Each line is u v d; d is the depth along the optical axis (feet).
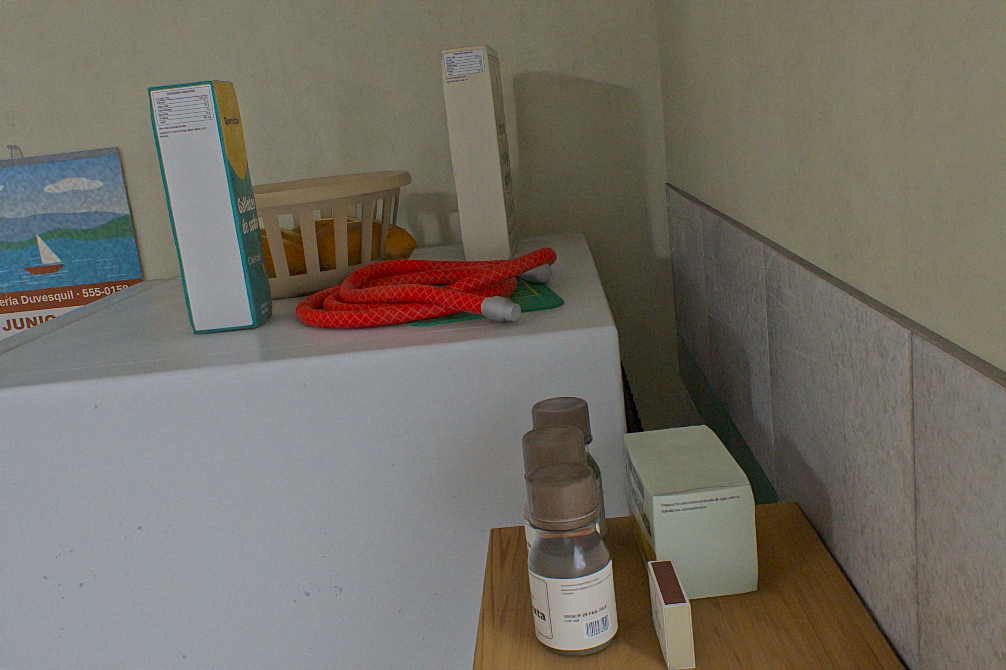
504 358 2.354
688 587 1.863
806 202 2.010
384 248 3.456
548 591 1.700
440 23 4.239
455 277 3.162
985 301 1.207
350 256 3.466
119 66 4.342
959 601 1.354
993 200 1.156
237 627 2.549
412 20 4.241
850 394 1.776
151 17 4.288
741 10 2.454
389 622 2.528
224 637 2.557
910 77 1.377
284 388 2.394
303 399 2.399
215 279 2.803
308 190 3.128
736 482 1.842
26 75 4.368
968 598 1.321
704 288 3.456
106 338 2.962
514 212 3.997
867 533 1.761
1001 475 1.177
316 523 2.473
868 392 1.667
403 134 4.355
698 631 1.762
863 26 1.552
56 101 4.389
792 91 2.032
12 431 2.450
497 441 2.403
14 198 4.465
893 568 1.632
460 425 2.397
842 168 1.739
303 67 4.309
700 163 3.379
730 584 1.864
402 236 3.468
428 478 2.432
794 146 2.060
